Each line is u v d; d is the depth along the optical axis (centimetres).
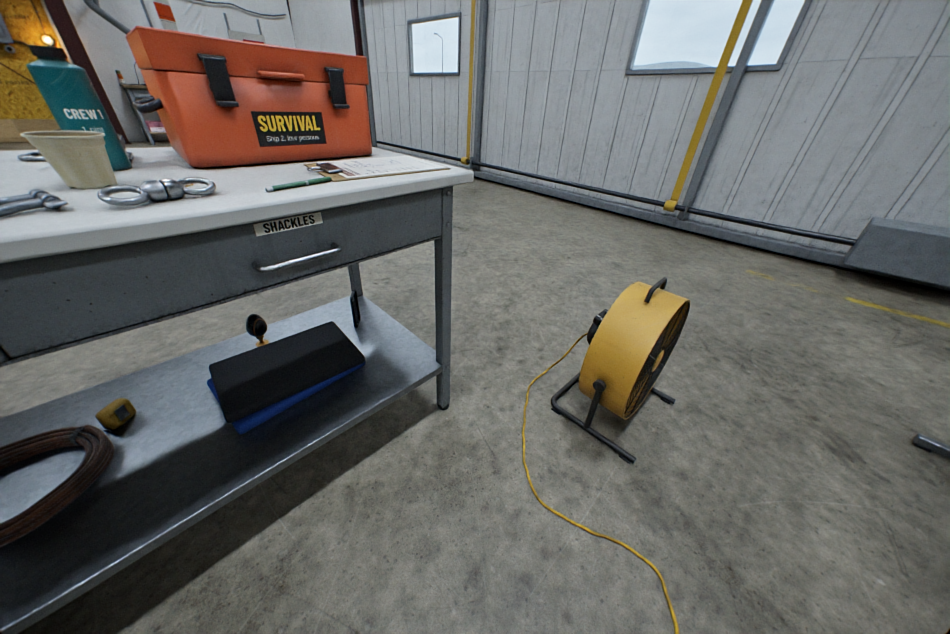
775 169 283.1
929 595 93.4
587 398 146.4
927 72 223.5
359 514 102.8
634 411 132.4
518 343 177.1
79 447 93.2
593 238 314.0
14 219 48.3
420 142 585.8
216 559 92.5
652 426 135.0
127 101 644.2
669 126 323.9
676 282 244.0
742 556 98.4
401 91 578.5
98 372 148.8
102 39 601.6
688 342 183.4
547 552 96.3
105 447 88.8
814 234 266.8
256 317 124.9
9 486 84.4
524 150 445.1
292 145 90.5
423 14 490.8
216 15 680.4
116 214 52.0
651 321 107.4
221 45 74.6
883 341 191.8
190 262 59.8
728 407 145.3
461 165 535.2
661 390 152.1
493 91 449.0
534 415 137.5
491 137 476.0
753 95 278.5
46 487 84.4
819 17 245.4
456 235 306.6
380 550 95.1
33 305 49.7
